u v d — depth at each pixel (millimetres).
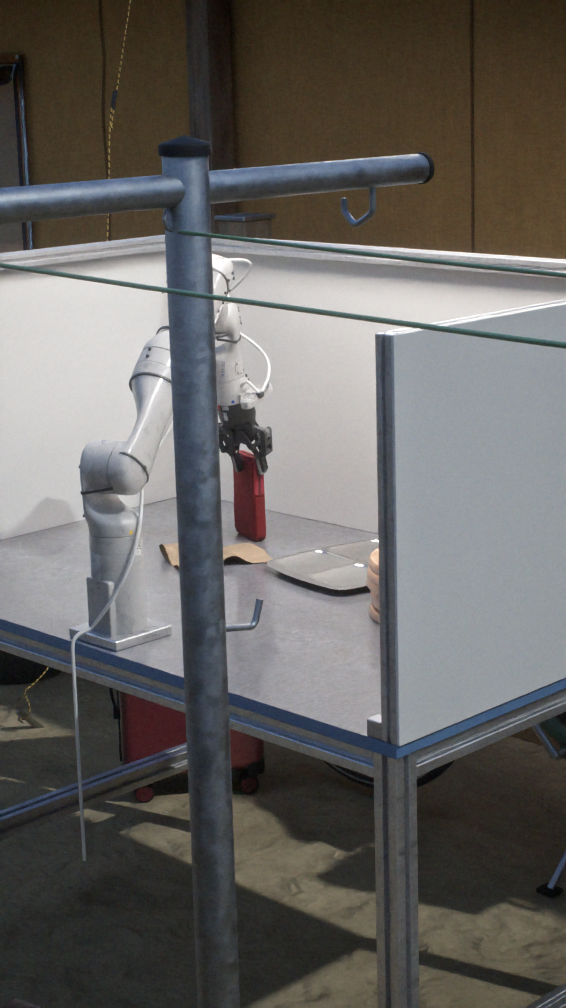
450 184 4676
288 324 3865
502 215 4568
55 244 5903
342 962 3683
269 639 3119
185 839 4288
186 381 1887
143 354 3161
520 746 4805
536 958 3680
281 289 3860
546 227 4486
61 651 3183
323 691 2855
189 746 1992
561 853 4160
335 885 4035
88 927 3862
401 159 2069
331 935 3795
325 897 3976
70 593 3424
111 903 3970
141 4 5390
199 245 1856
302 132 5018
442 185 4690
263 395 3604
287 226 5110
